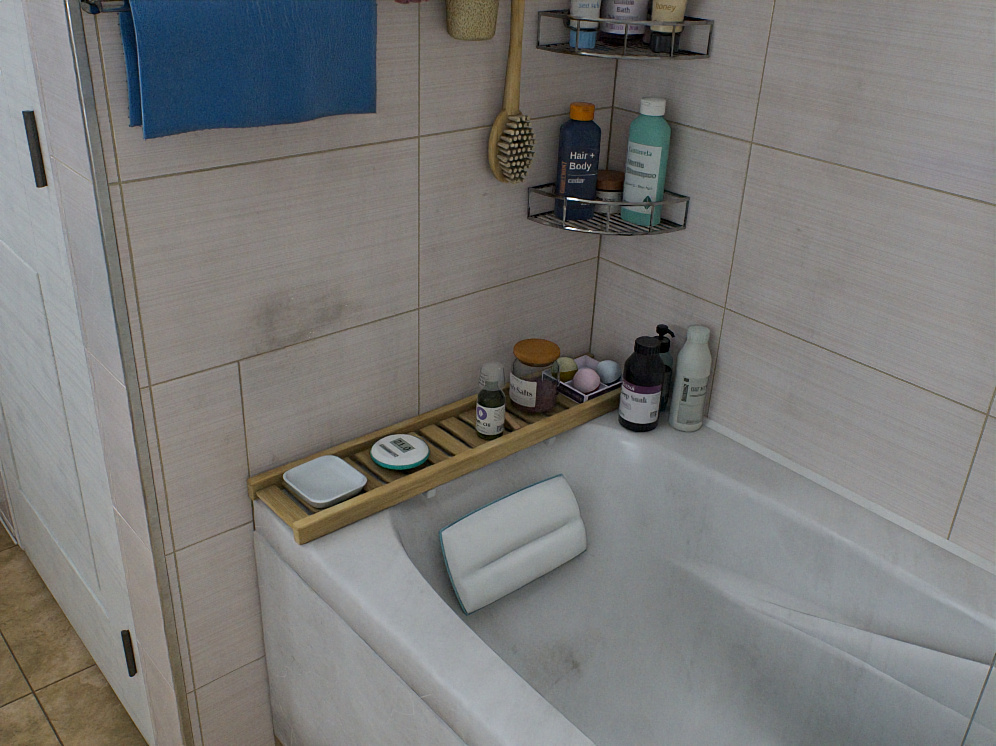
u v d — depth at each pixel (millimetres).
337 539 1209
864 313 1250
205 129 1063
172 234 1084
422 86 1234
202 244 1113
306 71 1041
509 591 1368
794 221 1293
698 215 1414
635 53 1314
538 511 1406
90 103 971
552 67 1370
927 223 1152
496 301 1476
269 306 1206
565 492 1442
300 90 1044
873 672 1212
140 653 1459
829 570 1282
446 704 1011
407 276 1338
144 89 933
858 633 1227
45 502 1717
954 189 1117
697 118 1368
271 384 1253
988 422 1162
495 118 1335
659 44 1311
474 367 1499
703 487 1407
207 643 1349
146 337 1110
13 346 1559
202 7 946
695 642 1455
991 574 1202
